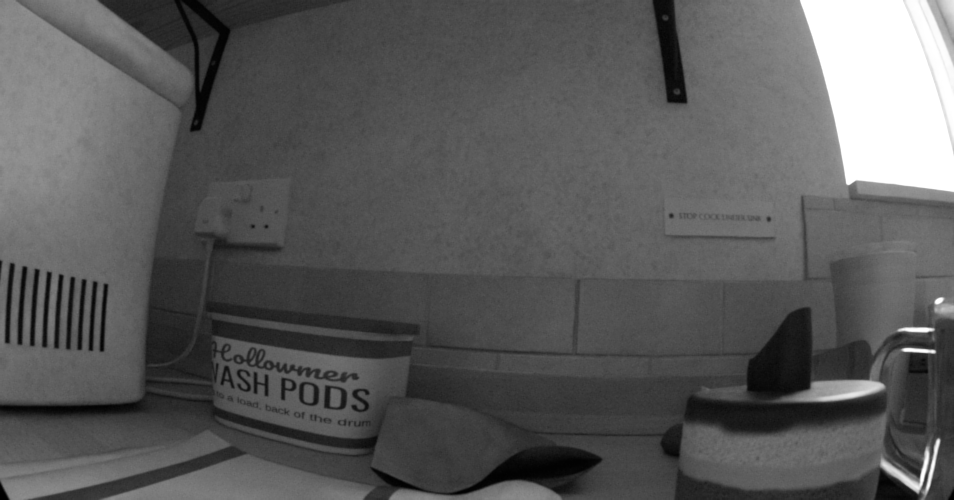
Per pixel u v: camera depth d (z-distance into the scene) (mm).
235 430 314
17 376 172
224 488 187
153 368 500
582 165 490
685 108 480
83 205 239
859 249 403
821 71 452
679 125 478
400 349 366
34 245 196
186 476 186
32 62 175
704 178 461
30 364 185
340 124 560
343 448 304
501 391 449
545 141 503
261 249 548
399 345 363
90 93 233
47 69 190
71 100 217
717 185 457
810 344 139
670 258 454
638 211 469
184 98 340
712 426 130
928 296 367
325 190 545
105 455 174
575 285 464
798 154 443
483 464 293
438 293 489
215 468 211
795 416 107
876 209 405
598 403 429
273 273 533
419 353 480
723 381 407
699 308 434
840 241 410
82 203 238
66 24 199
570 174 491
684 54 492
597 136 493
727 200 449
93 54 228
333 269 520
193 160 606
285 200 545
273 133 580
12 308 175
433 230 508
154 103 301
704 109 475
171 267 572
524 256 484
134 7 538
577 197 485
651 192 470
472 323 476
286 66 601
